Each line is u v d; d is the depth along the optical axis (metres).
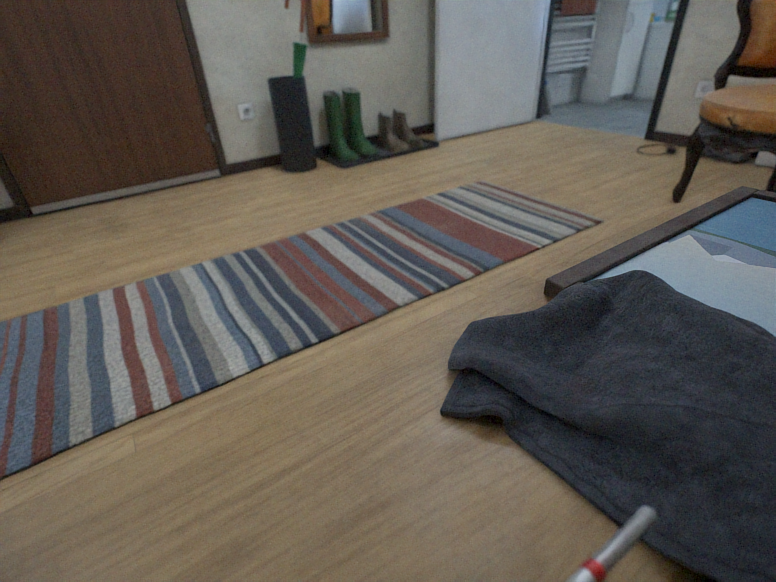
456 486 0.247
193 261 1.542
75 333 1.189
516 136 2.883
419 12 2.700
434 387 0.314
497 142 2.773
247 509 0.242
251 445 0.279
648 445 0.236
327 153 2.728
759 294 0.370
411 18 2.687
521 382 0.286
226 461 0.270
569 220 1.648
